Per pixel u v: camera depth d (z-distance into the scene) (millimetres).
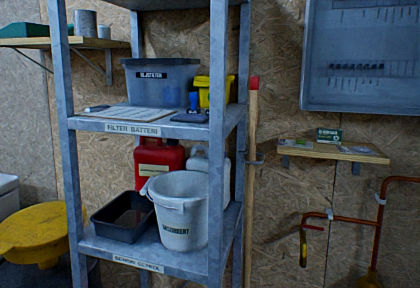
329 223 961
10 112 1348
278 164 981
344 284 982
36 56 1238
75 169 753
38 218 1011
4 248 858
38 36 952
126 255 731
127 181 1200
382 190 845
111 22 1091
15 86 1308
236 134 1010
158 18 1027
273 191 1004
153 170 984
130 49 1085
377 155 760
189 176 866
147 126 642
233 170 1038
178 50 1024
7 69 1305
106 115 725
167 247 755
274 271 1057
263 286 1083
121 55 1102
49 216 1025
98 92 1167
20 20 1231
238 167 994
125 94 1128
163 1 869
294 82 917
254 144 754
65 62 697
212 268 653
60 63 688
